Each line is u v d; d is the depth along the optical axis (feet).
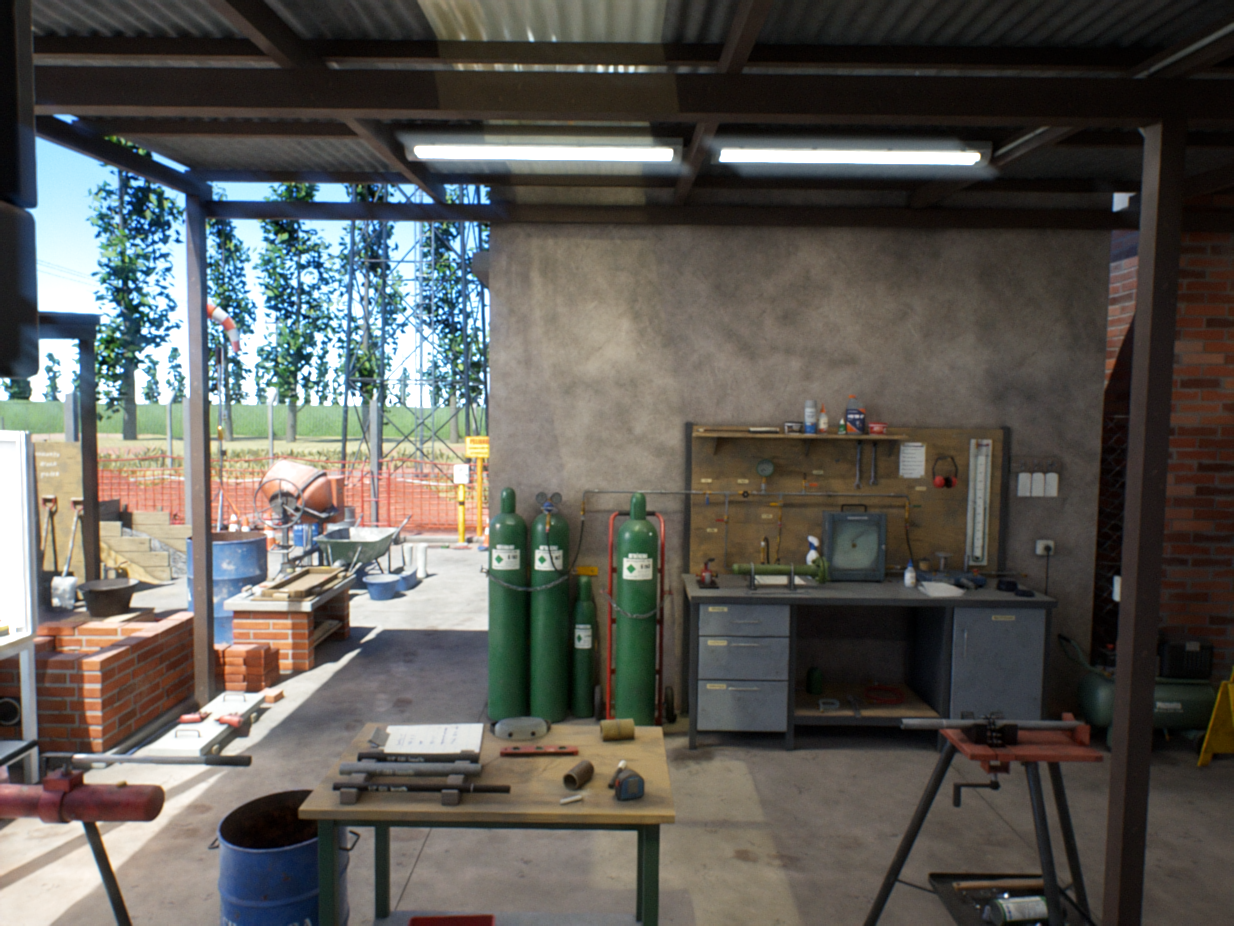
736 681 13.951
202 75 8.188
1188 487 15.636
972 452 15.467
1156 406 8.360
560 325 15.489
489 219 15.205
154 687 14.607
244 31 7.256
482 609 23.912
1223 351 15.466
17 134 0.442
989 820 11.753
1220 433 15.567
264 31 7.374
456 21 8.304
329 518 26.584
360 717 15.379
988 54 8.700
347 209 15.205
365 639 20.620
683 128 11.811
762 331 15.480
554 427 15.616
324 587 19.048
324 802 6.626
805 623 15.841
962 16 8.040
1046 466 15.557
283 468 26.045
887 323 15.459
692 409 15.582
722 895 9.832
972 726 7.353
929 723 7.408
